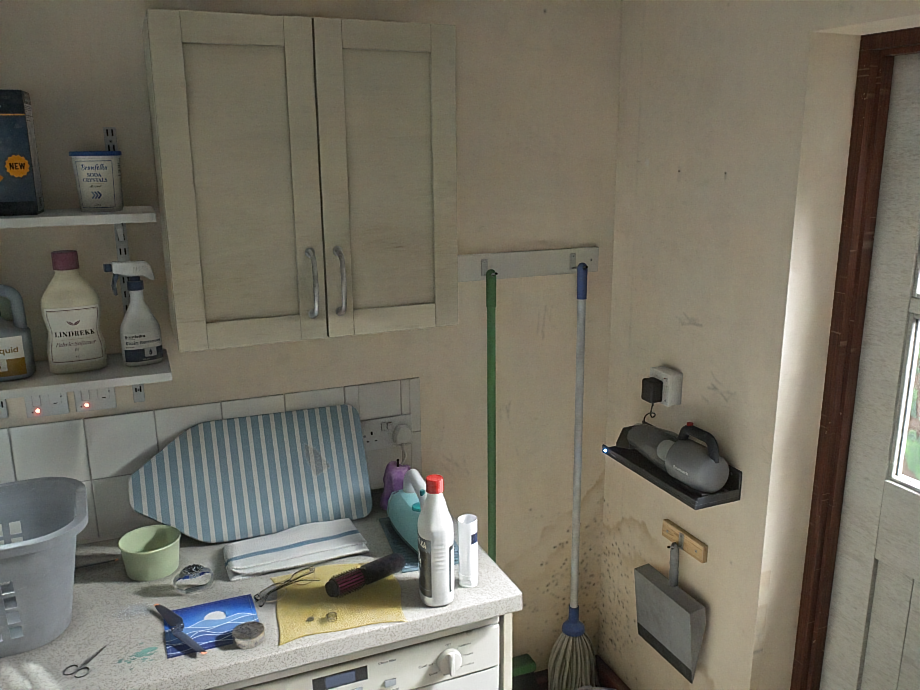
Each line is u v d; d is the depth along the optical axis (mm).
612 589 2479
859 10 1453
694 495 1889
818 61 1583
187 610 1594
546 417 2321
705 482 1849
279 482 1929
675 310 2047
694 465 1862
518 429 2292
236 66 1502
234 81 1507
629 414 2293
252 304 1614
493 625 1695
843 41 1596
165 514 1829
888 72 1607
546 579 2456
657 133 2040
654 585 2128
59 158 1686
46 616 1464
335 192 1622
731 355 1869
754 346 1796
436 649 1647
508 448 2293
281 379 1985
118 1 1664
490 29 1994
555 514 2413
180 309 1554
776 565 1866
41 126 1660
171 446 1868
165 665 1427
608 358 2360
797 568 1898
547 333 2258
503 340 2208
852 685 1874
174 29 1440
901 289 1648
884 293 1687
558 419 2339
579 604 2531
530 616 2464
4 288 1582
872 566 1787
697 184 1918
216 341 1595
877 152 1643
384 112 1632
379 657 1597
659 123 2029
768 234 1721
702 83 1865
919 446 3078
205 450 1891
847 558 1851
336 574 1646
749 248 1779
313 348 1999
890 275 1669
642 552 2303
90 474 1849
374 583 1693
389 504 1951
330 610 1595
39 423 1787
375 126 1631
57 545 1430
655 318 2130
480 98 2024
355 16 1859
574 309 2276
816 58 1579
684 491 1911
